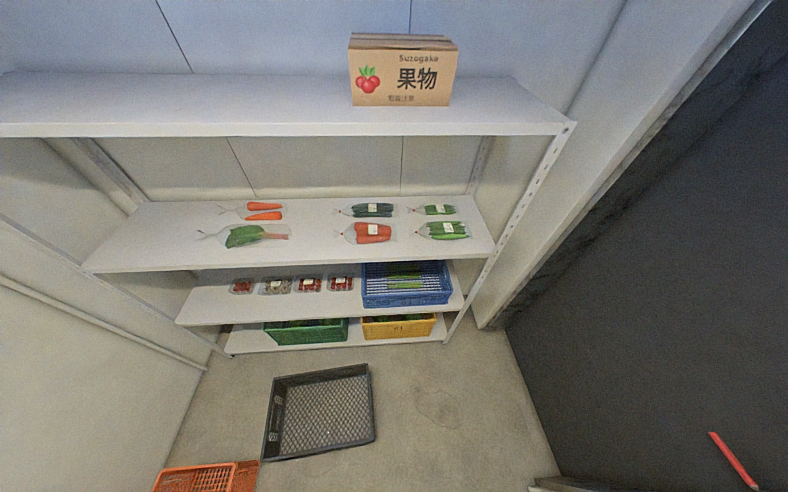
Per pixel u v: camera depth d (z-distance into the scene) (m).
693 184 0.765
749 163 0.649
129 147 0.976
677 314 0.819
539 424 1.562
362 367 1.579
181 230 1.045
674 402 0.837
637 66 0.724
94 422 1.057
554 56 0.845
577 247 1.149
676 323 0.823
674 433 0.840
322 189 1.200
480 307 1.917
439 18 0.748
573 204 0.978
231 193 1.179
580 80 0.910
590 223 1.021
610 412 1.074
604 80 0.828
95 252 0.951
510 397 1.660
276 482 1.350
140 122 0.536
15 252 0.845
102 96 0.637
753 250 0.648
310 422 1.531
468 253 1.003
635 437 0.971
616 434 1.050
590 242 1.125
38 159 0.912
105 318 1.115
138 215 1.100
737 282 0.679
